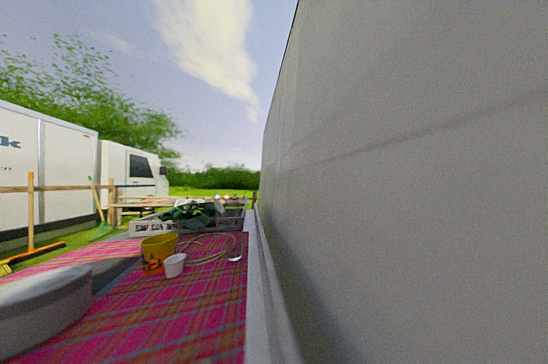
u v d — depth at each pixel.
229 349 0.187
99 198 2.204
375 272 0.136
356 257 0.163
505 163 0.069
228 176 12.851
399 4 0.130
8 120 1.313
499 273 0.069
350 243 0.174
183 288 0.290
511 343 0.065
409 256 0.108
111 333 0.200
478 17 0.081
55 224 1.636
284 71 0.665
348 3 0.211
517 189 0.065
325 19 0.288
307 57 0.370
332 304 0.201
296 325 0.328
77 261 0.365
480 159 0.077
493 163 0.072
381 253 0.131
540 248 0.059
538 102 0.062
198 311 0.240
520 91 0.067
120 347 0.184
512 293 0.065
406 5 0.123
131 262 0.364
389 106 0.133
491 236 0.071
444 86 0.094
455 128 0.088
